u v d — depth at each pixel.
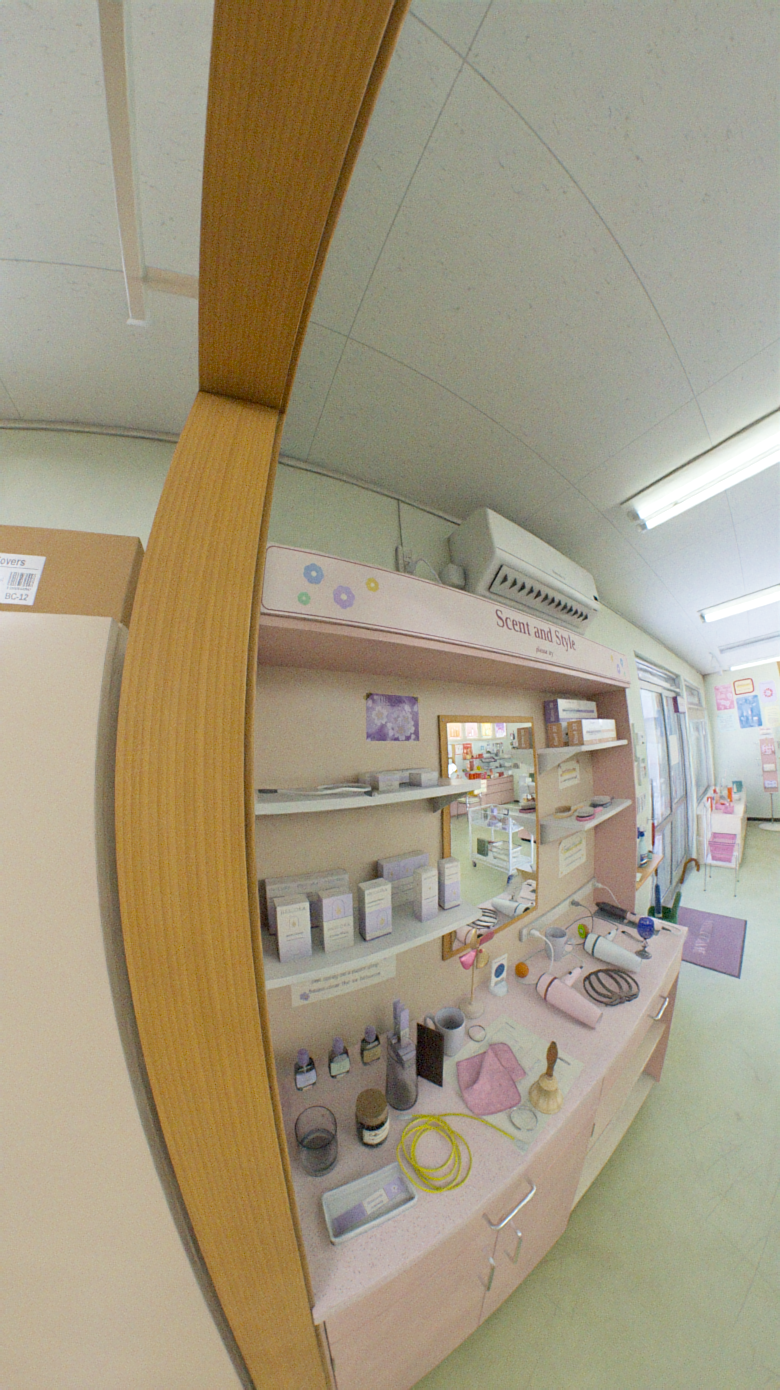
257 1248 0.114
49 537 0.265
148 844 0.184
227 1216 0.118
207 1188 0.123
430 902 0.599
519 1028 0.585
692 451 0.595
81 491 0.533
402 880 0.684
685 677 2.875
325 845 0.668
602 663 0.966
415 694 0.845
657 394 0.481
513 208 0.233
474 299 0.391
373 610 0.544
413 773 0.655
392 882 0.672
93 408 0.505
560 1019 0.579
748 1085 0.450
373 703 0.782
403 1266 0.151
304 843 0.649
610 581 1.441
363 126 0.070
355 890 0.679
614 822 1.114
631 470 0.736
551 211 0.223
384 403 0.644
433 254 0.321
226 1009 0.180
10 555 0.237
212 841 0.205
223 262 0.141
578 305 0.358
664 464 0.675
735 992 0.868
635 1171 0.398
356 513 0.884
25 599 0.245
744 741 3.140
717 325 0.283
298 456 0.799
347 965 0.459
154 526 0.217
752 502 0.680
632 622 1.920
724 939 1.257
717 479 0.617
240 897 0.206
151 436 0.617
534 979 0.761
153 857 0.183
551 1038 0.528
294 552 0.493
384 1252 0.168
